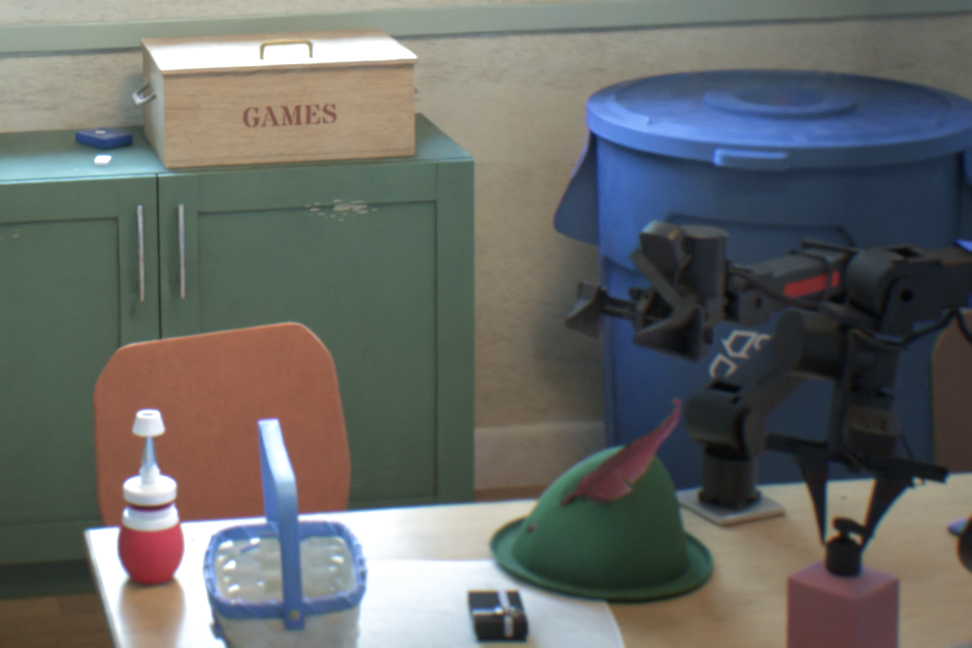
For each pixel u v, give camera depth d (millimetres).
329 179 4427
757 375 2912
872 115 4401
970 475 3017
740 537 2830
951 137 4249
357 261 4468
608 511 2683
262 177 4409
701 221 4291
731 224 4262
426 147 4557
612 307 2784
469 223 4477
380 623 2605
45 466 4450
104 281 4409
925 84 5026
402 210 4464
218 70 4402
